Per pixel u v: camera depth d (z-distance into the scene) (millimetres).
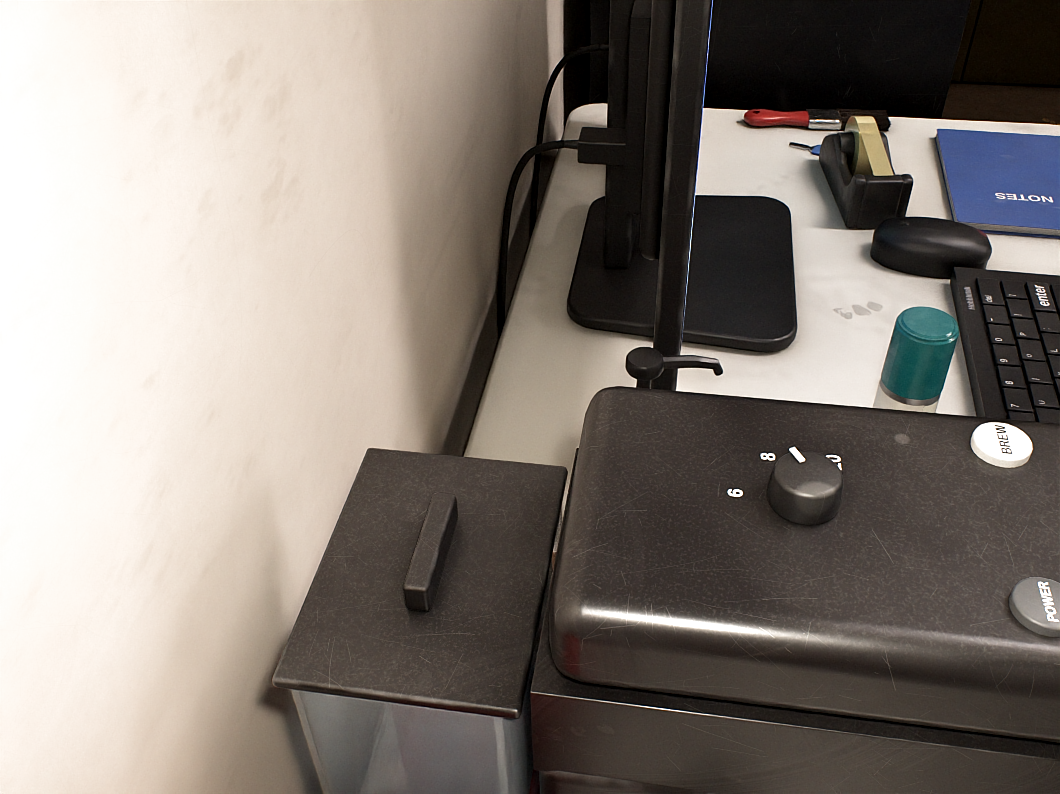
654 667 316
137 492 349
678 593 314
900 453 359
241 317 419
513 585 386
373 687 353
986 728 310
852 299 932
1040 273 956
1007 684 296
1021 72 2977
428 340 736
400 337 661
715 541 330
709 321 884
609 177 891
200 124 370
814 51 1247
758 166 1130
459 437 874
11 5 264
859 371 852
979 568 319
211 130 379
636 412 379
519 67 1005
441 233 747
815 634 303
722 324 881
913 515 336
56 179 289
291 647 367
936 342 649
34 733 302
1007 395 790
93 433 319
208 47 371
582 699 335
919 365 661
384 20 571
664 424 374
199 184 374
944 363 662
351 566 395
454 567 394
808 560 323
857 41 1231
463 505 419
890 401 690
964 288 908
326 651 365
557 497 421
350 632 371
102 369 321
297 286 477
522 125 1051
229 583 430
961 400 821
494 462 438
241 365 423
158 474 362
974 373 824
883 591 313
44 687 305
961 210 1024
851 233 1019
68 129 293
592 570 322
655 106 661
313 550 531
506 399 836
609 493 347
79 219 302
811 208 1058
